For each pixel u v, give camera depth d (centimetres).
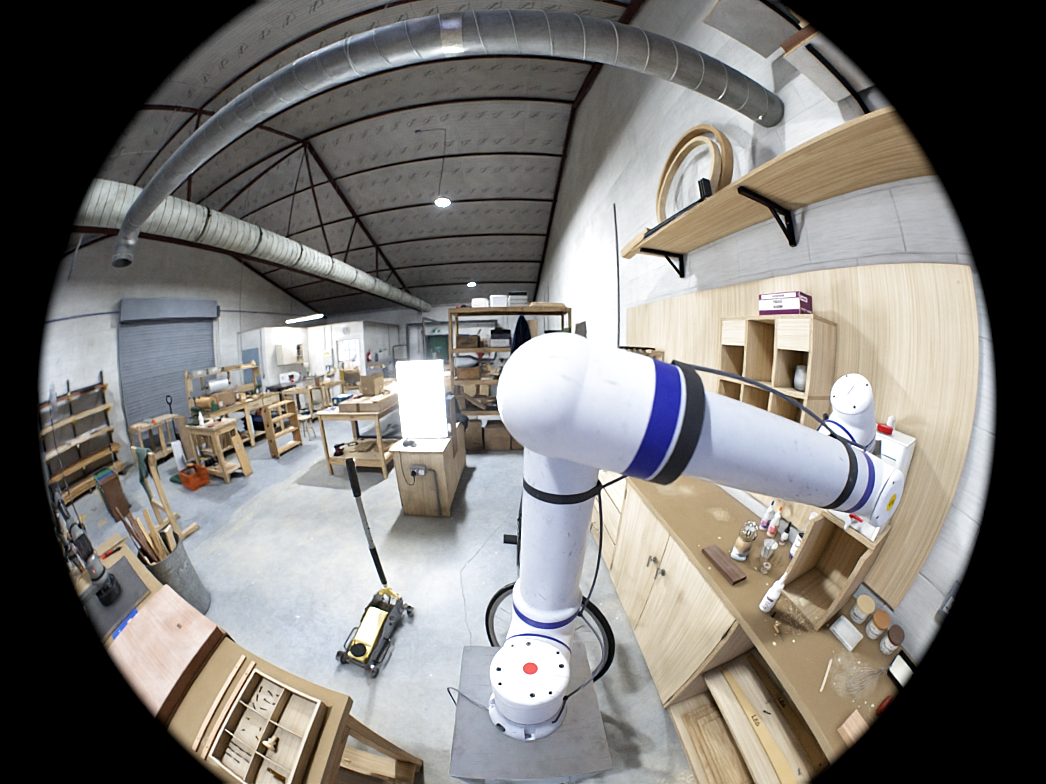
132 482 152.6
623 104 162.2
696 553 81.8
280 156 272.5
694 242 124.5
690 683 60.3
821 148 22.5
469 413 415.4
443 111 290.0
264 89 28.4
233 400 359.6
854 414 26.5
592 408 23.0
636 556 130.6
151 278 217.0
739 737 24.8
